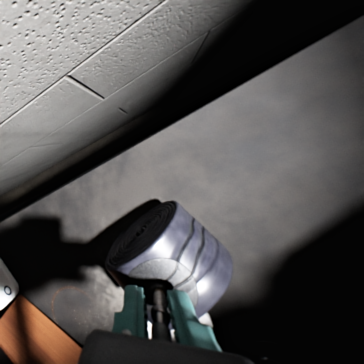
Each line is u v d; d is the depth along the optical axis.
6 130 0.311
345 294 0.164
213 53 0.547
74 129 0.566
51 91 0.262
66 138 0.635
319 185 0.171
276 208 0.182
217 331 0.198
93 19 0.171
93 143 1.257
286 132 0.180
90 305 0.250
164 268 0.143
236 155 0.194
